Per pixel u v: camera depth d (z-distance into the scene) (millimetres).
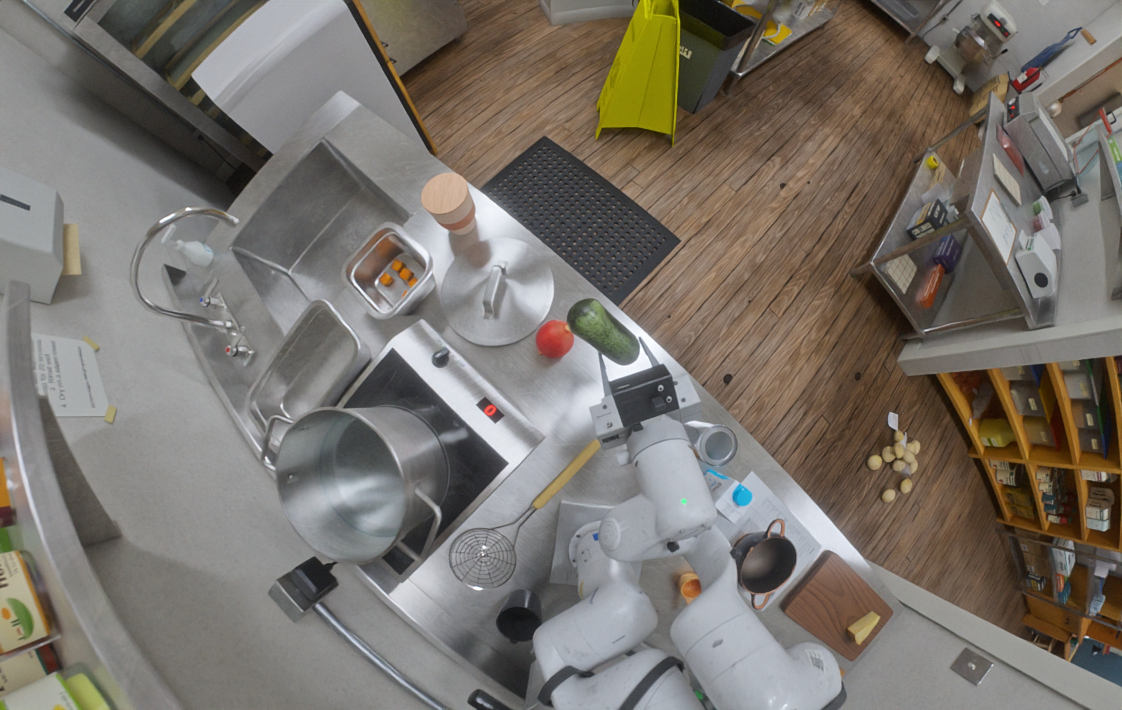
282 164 782
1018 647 306
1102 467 563
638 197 1709
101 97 512
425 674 542
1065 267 655
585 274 1674
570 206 1700
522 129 1732
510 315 743
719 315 1677
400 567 627
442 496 636
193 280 764
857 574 704
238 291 761
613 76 1378
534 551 730
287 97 790
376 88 1055
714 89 1594
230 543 433
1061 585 938
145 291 573
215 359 687
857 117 1763
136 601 208
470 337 744
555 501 736
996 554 1585
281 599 424
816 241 1702
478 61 1766
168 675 178
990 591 1565
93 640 54
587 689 351
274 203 815
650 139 1730
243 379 748
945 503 1619
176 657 207
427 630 623
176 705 74
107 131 558
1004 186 791
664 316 1676
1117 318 340
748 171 1723
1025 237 728
